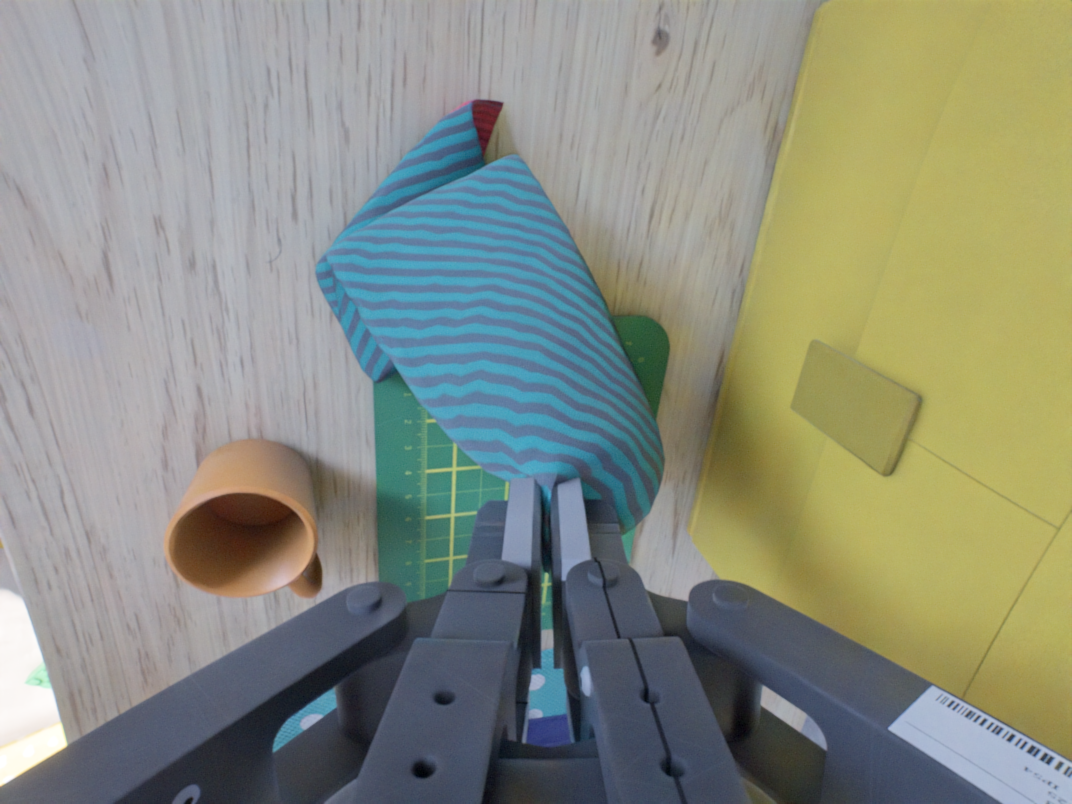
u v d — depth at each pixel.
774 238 0.263
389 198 0.217
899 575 0.204
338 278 0.202
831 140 0.231
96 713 0.294
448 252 0.192
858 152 0.219
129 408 0.236
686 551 0.355
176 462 0.250
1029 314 0.163
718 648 0.089
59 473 0.240
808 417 0.234
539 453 0.138
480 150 0.216
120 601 0.271
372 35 0.204
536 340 0.160
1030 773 0.067
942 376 0.186
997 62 0.171
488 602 0.094
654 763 0.061
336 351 0.247
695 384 0.303
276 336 0.238
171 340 0.229
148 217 0.210
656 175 0.251
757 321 0.276
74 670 0.280
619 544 0.119
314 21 0.198
